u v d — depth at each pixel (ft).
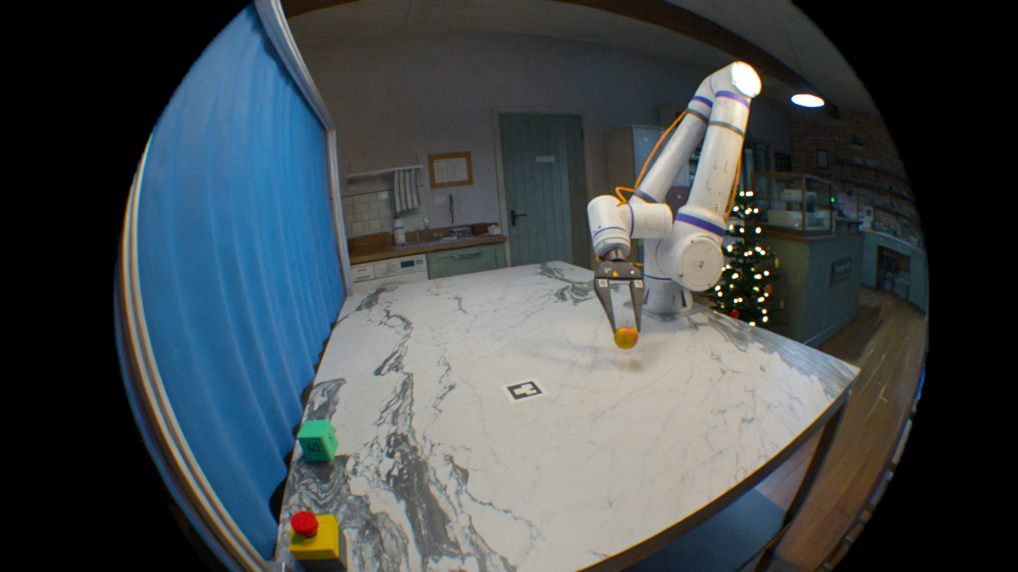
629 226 3.209
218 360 1.361
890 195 9.801
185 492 0.597
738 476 1.538
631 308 4.272
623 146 10.867
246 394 1.551
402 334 4.070
